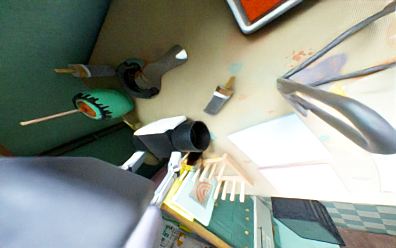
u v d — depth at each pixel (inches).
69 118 20.10
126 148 51.92
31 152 28.63
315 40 4.76
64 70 7.01
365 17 4.05
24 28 5.95
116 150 48.79
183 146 7.55
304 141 7.18
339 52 4.74
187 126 7.59
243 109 7.63
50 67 8.83
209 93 7.75
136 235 2.34
